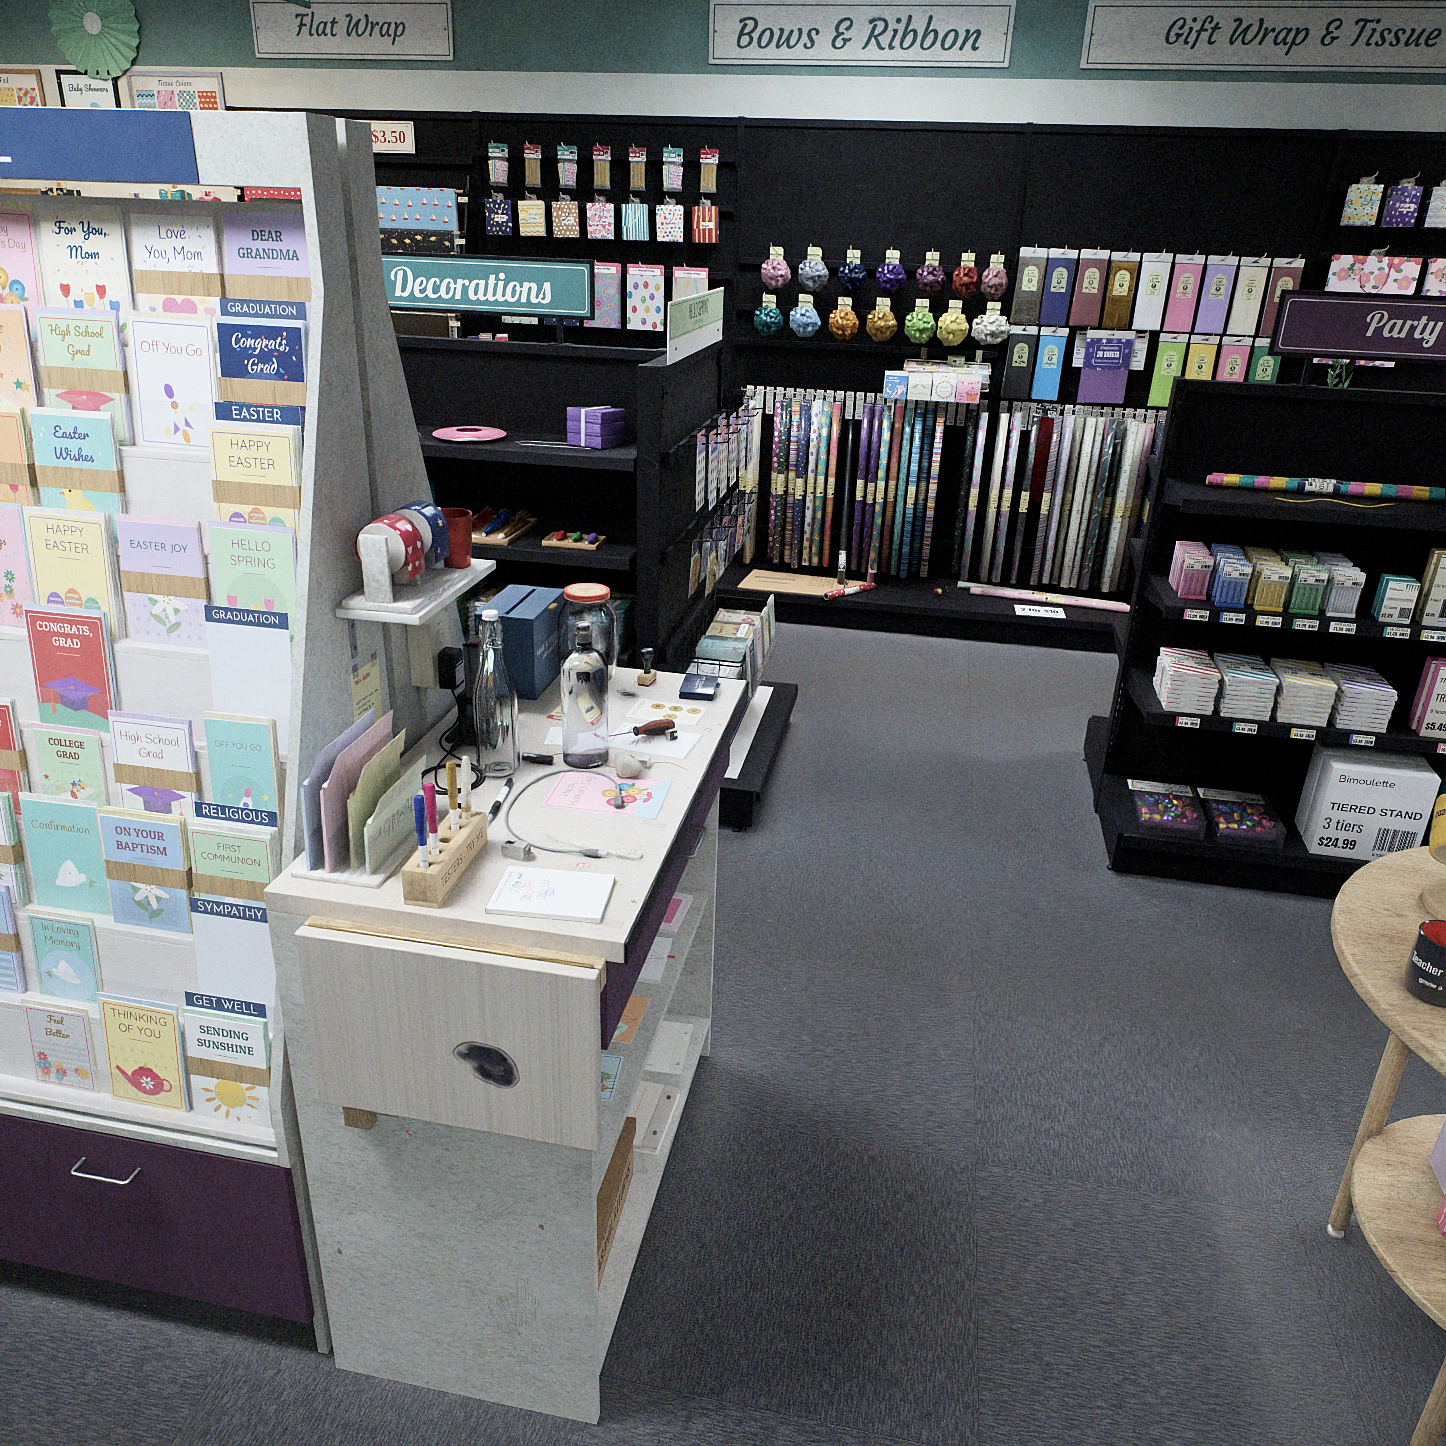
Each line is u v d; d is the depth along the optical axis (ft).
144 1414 5.852
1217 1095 8.262
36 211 5.342
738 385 17.678
